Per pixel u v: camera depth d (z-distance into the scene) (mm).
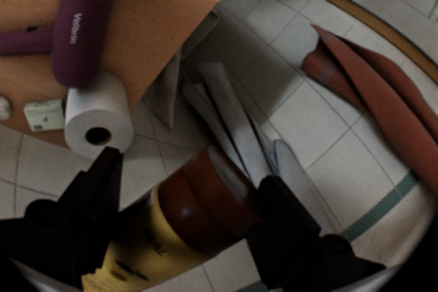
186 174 70
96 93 315
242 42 1083
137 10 323
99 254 52
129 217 72
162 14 343
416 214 366
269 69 923
